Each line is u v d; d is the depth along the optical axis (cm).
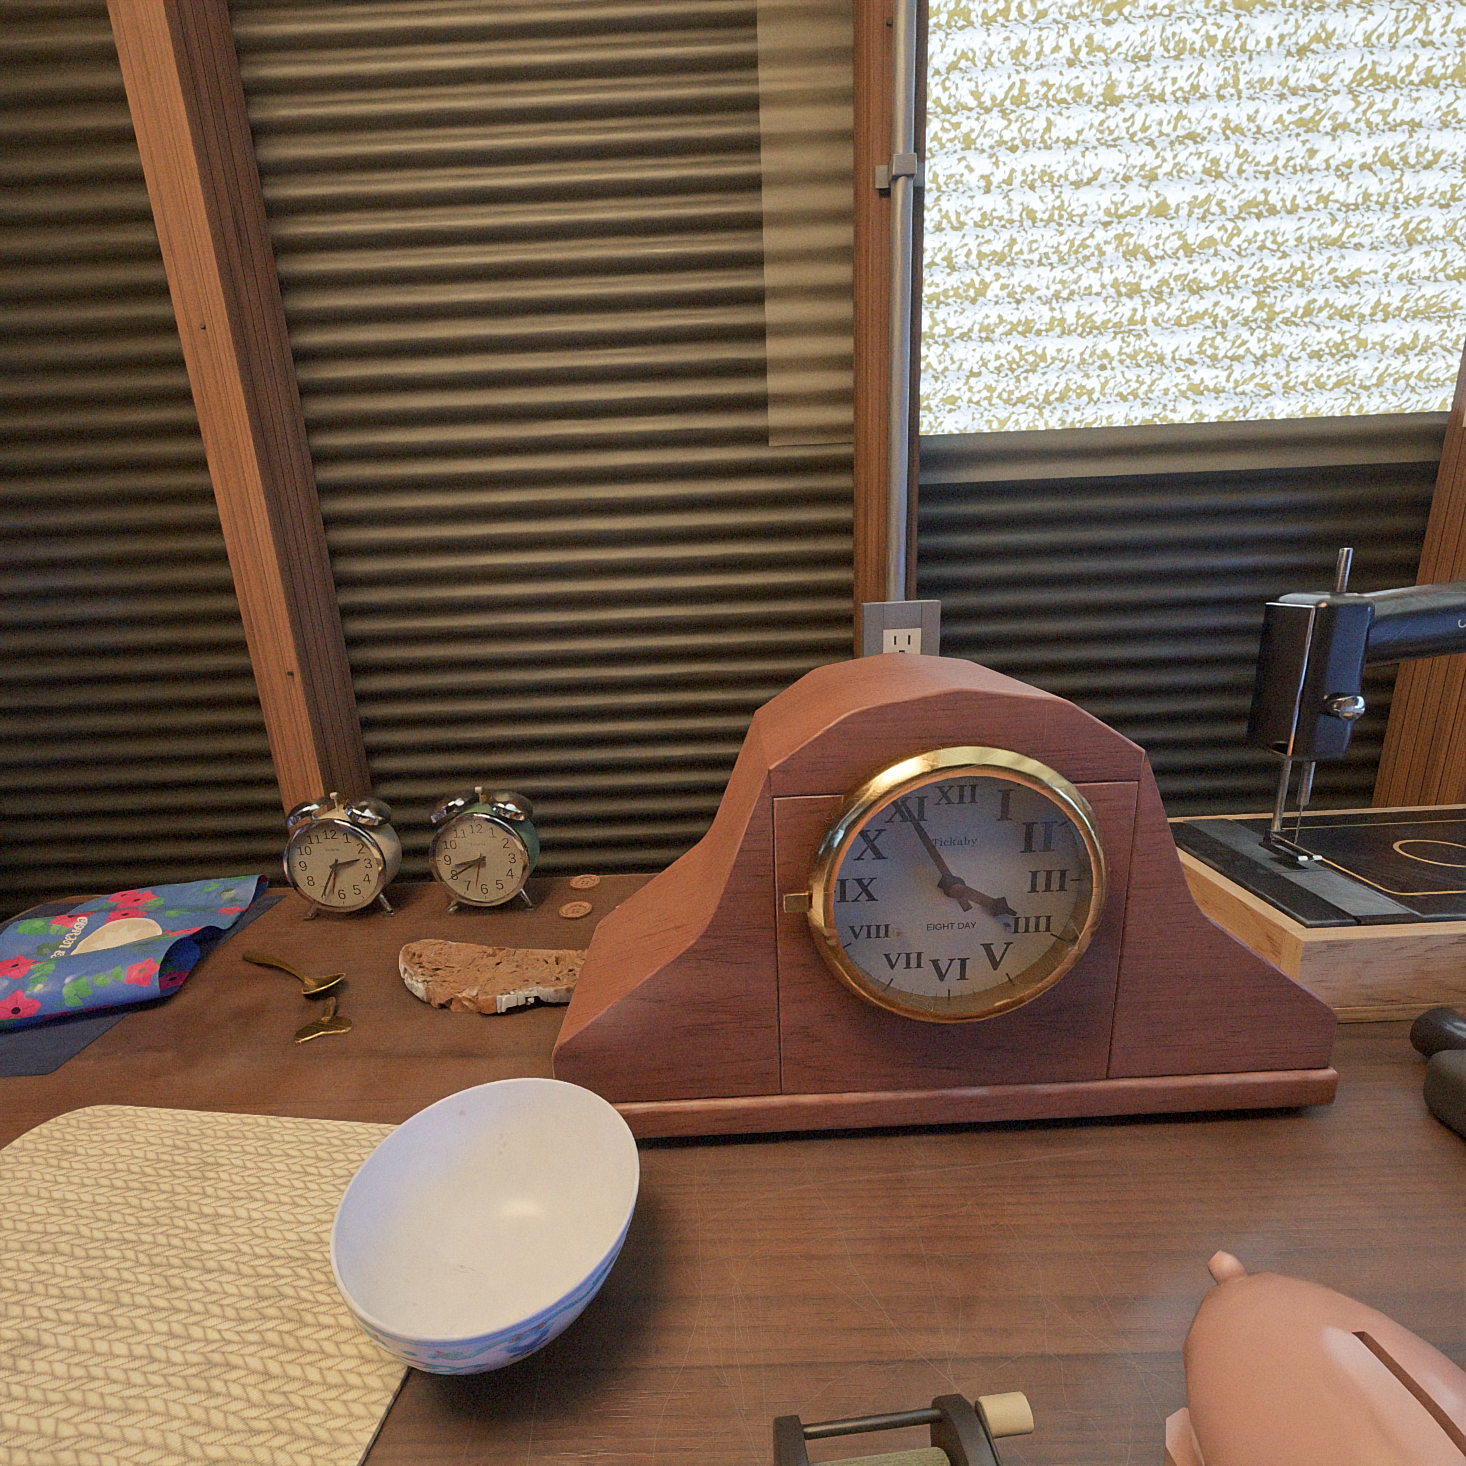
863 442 66.1
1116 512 73.2
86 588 75.3
